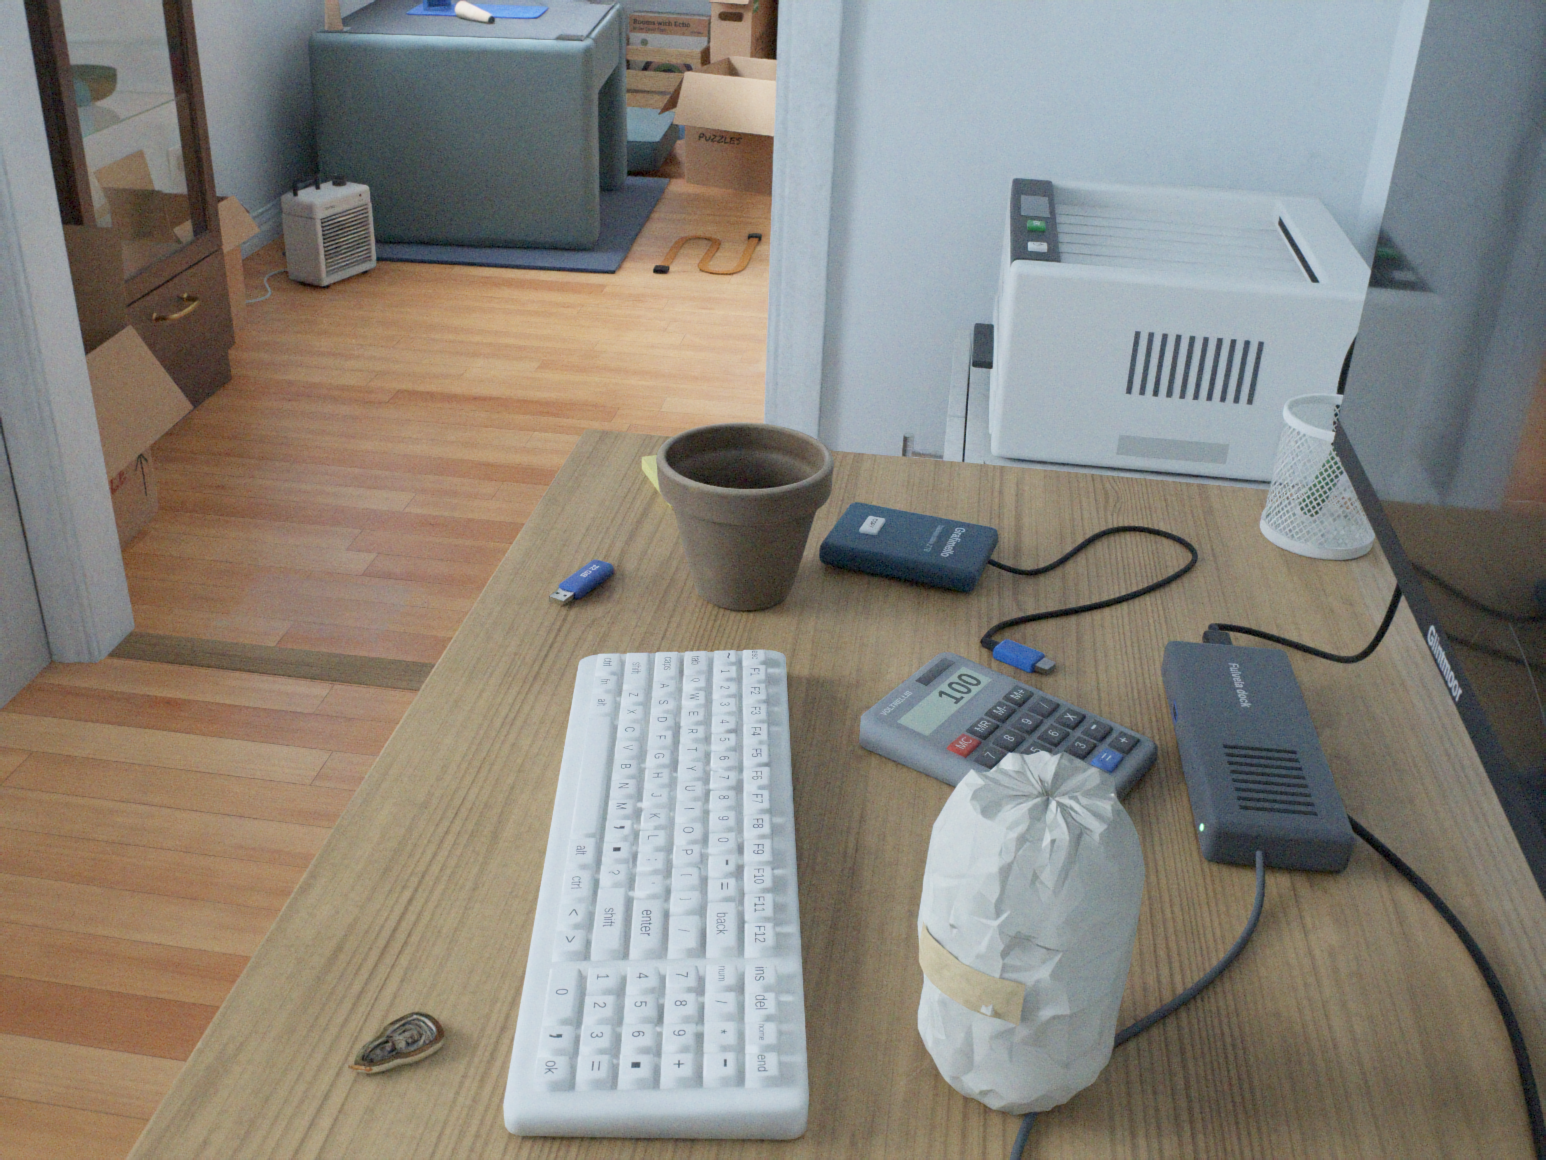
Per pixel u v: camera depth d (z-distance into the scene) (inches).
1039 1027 23.47
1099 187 63.80
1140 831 32.02
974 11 66.62
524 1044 25.49
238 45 156.16
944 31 67.19
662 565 41.75
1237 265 57.14
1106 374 54.08
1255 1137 24.86
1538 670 22.40
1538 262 23.88
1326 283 53.01
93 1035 64.35
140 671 89.65
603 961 27.23
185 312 116.46
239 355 135.95
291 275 153.58
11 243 78.14
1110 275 52.51
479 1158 24.01
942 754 33.10
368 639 93.75
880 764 33.86
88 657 90.21
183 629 94.04
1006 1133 24.81
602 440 49.11
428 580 100.58
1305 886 30.58
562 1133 24.33
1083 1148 24.58
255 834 76.71
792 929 27.86
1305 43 65.25
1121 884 22.73
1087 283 52.65
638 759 32.49
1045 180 63.87
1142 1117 25.18
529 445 120.44
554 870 29.49
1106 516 45.40
